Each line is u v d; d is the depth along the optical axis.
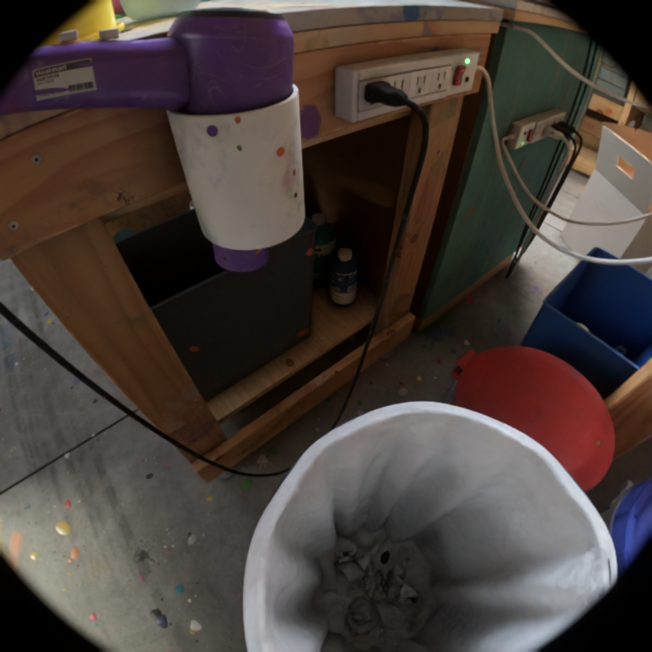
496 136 0.487
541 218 0.876
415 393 0.981
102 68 0.170
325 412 0.947
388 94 0.319
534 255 1.376
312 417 0.938
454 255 0.889
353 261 0.842
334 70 0.335
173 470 0.847
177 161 0.296
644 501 0.526
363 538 0.736
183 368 0.502
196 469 0.676
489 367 0.580
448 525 0.534
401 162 0.661
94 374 1.034
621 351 0.904
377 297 0.954
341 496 0.456
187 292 0.512
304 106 0.341
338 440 0.328
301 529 0.411
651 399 0.501
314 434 0.907
